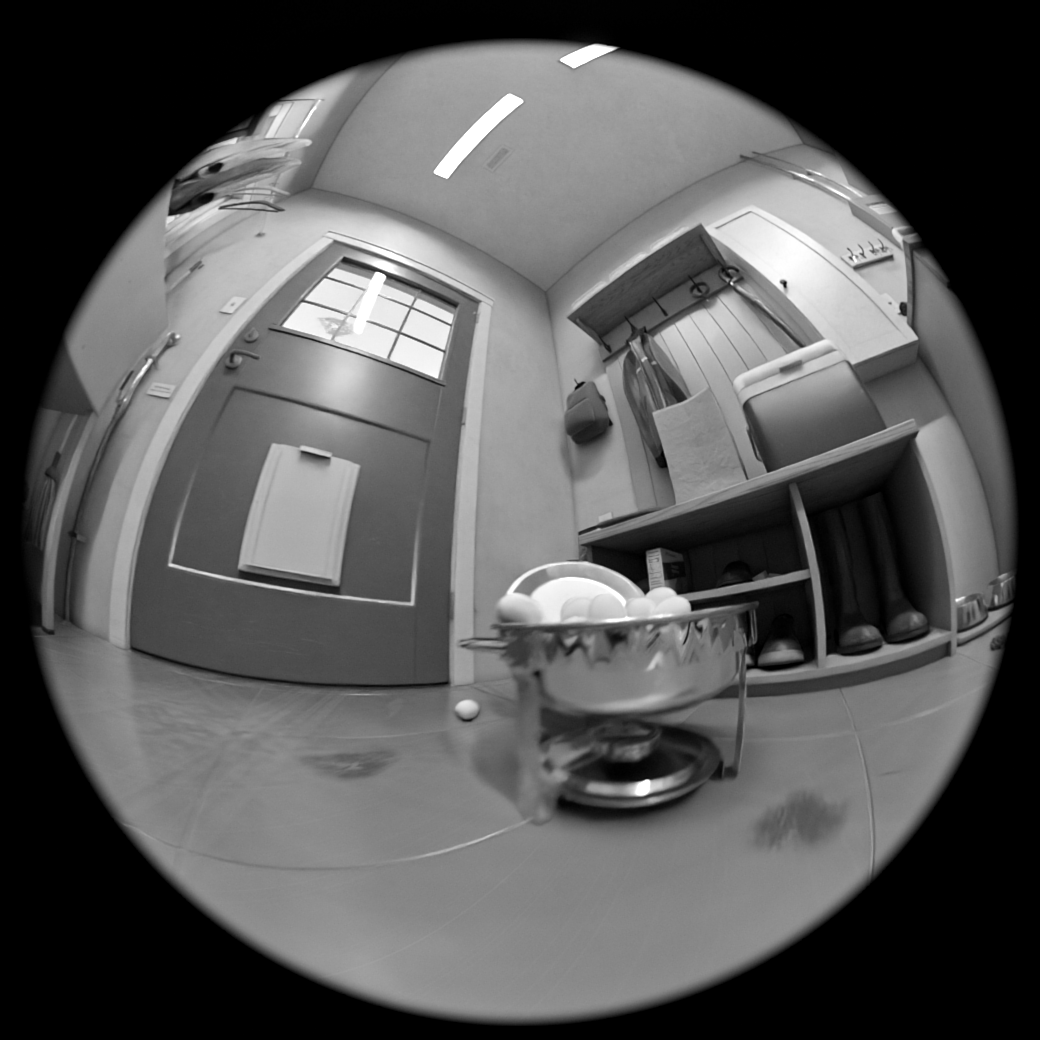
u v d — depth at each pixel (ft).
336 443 2.626
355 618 2.354
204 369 1.576
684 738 0.848
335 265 2.945
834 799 0.236
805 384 1.334
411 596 2.786
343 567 2.429
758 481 1.567
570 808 0.683
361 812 0.554
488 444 3.931
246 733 0.779
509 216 4.641
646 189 3.385
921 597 0.685
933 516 0.515
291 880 0.167
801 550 1.705
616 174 3.133
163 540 1.272
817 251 1.133
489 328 4.724
